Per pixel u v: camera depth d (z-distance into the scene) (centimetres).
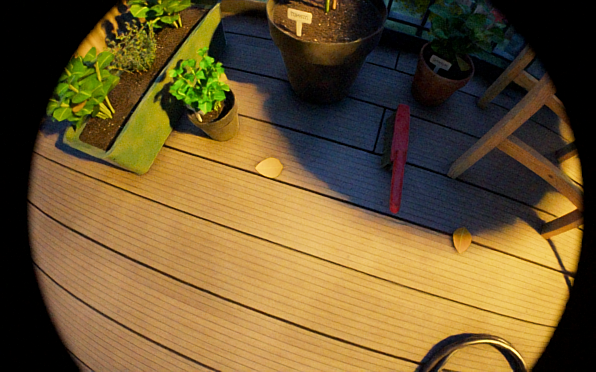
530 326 47.6
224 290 50.8
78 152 60.5
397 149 52.8
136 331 48.3
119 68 47.5
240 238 53.8
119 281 51.2
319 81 53.2
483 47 42.2
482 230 53.9
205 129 52.4
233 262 52.4
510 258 52.0
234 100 51.9
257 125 61.7
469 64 53.5
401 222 54.6
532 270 51.1
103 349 46.9
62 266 51.9
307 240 53.6
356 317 49.2
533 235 53.4
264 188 57.0
